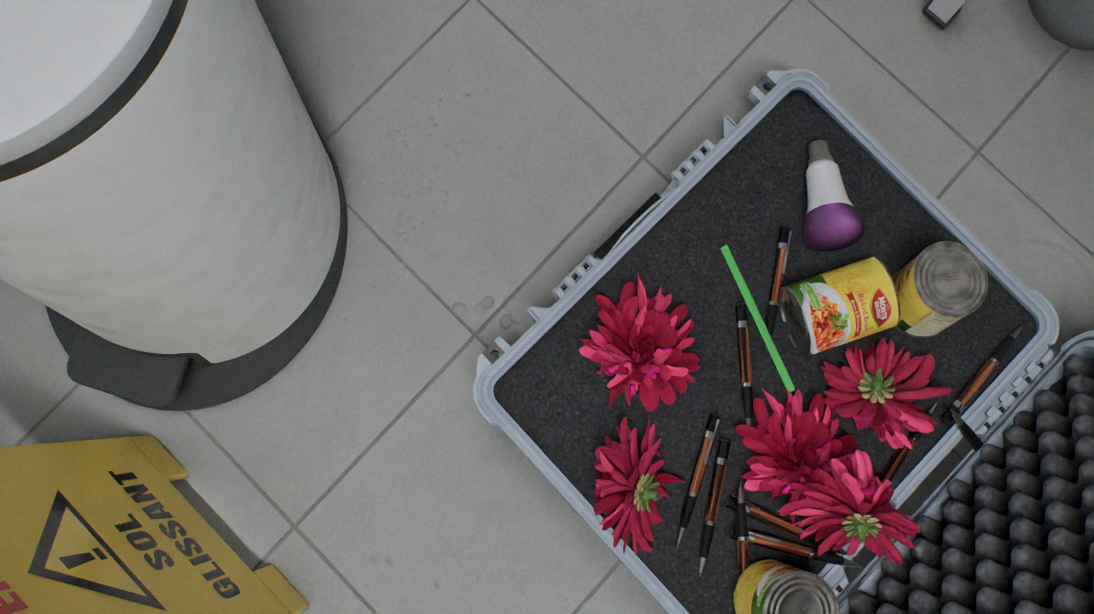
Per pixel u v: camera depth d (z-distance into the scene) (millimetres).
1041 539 1062
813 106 1317
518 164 1456
